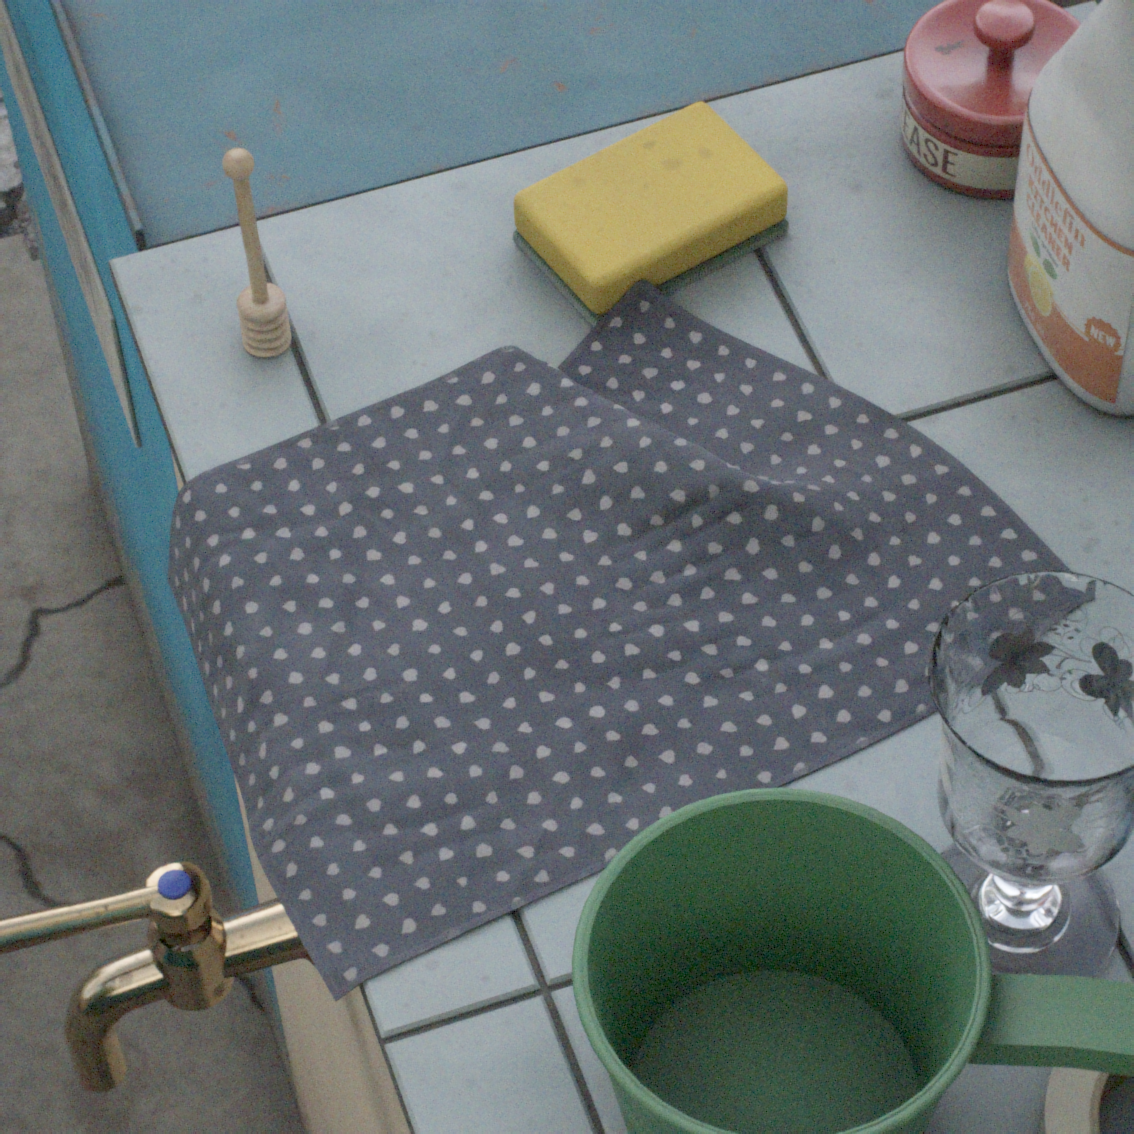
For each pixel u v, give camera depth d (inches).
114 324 61.96
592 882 45.59
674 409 50.87
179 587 50.67
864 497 49.54
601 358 51.55
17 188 98.05
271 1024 78.88
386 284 52.68
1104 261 48.05
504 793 46.48
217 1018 80.10
